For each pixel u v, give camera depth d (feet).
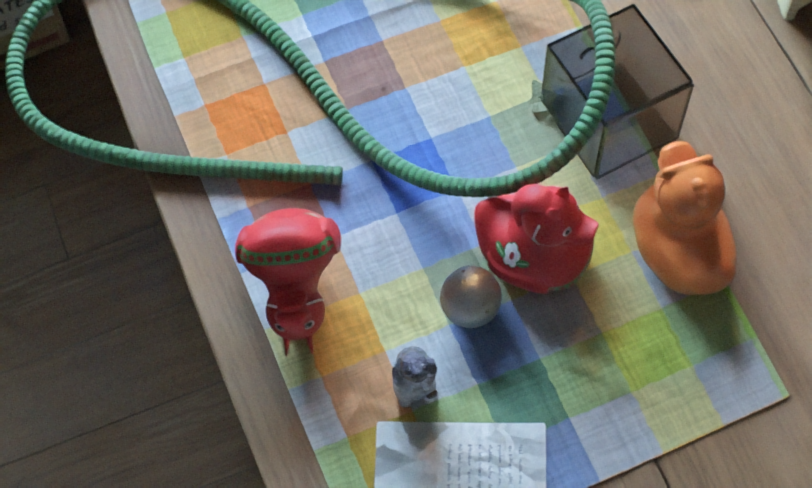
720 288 3.099
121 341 5.753
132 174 6.099
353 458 3.067
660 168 3.126
